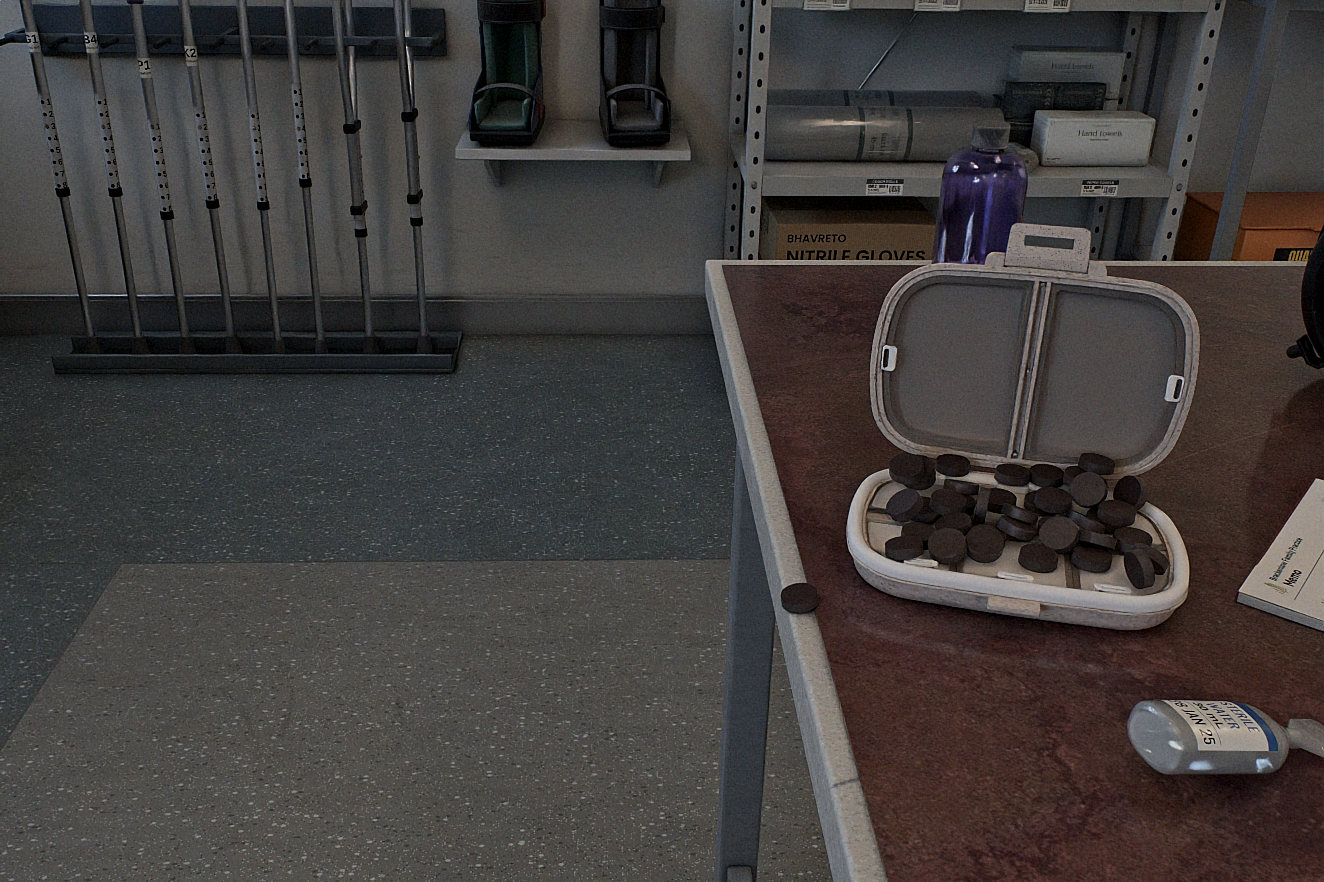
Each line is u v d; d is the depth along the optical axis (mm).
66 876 1462
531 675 1819
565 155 2545
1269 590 581
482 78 2661
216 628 1912
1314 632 561
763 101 2394
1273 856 438
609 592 2018
